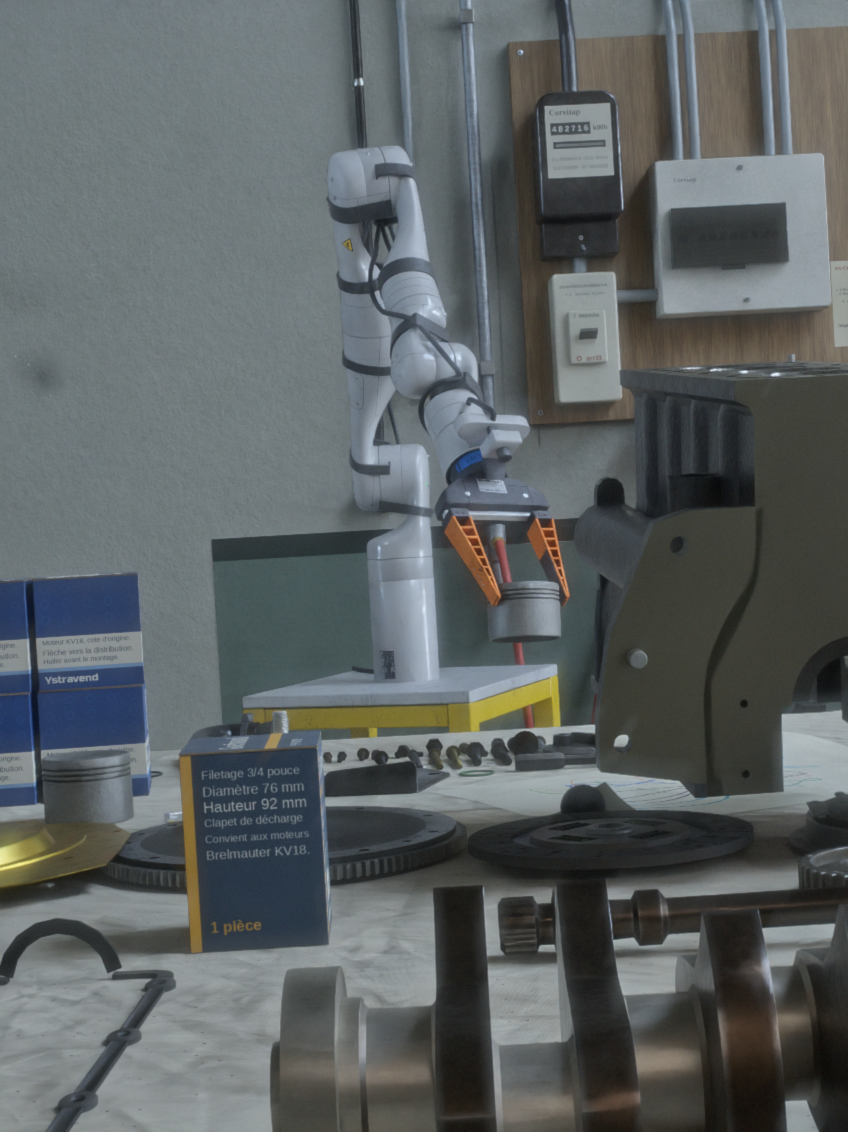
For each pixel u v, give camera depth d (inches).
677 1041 24.78
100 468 129.47
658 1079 24.59
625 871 53.51
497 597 82.12
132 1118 33.13
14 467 129.21
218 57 129.31
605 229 127.92
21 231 128.94
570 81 128.27
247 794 46.02
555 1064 23.50
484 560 83.30
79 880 57.18
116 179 129.16
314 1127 24.09
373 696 98.19
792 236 127.81
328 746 89.18
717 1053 23.48
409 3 129.83
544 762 76.01
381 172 96.13
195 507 129.81
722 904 42.99
